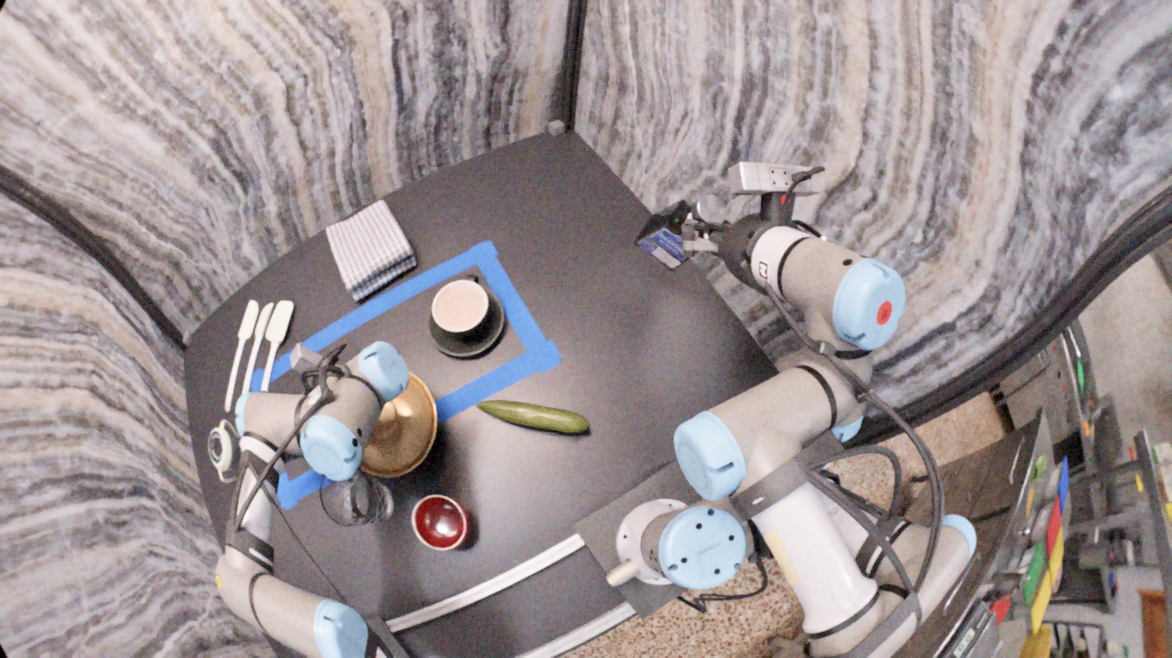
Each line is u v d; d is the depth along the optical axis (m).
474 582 0.497
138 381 0.255
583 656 1.049
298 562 0.434
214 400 0.514
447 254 0.739
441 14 0.507
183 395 0.473
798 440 0.265
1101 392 0.748
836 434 0.304
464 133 0.794
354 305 0.667
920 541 0.221
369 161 0.690
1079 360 0.958
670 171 0.720
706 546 0.357
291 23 0.292
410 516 0.527
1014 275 0.245
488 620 0.471
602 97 0.774
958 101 0.221
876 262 0.242
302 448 0.275
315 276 0.681
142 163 0.163
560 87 0.833
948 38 0.175
